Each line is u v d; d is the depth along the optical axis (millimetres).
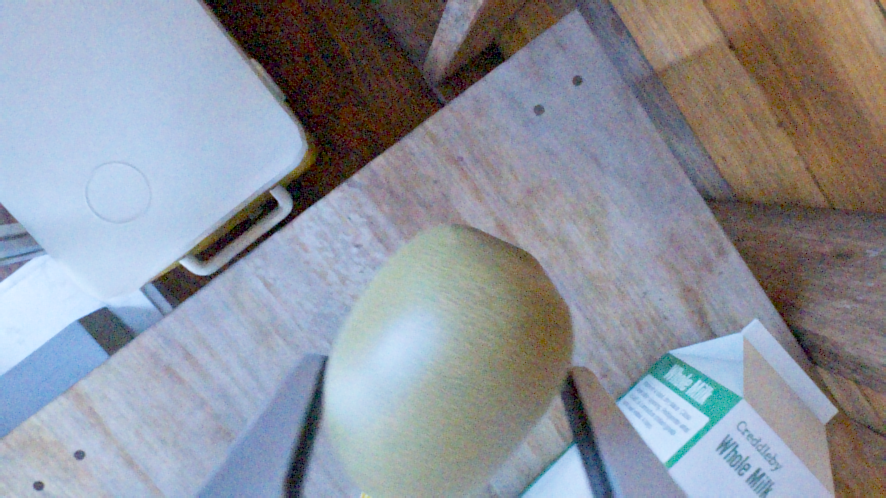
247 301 410
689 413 375
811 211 597
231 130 792
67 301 1018
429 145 412
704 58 601
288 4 1148
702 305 448
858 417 840
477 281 88
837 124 500
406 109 1194
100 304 1024
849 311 440
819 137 530
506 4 720
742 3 503
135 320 1033
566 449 442
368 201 412
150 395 410
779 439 358
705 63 605
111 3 759
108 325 992
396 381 85
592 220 431
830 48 454
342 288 416
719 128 662
